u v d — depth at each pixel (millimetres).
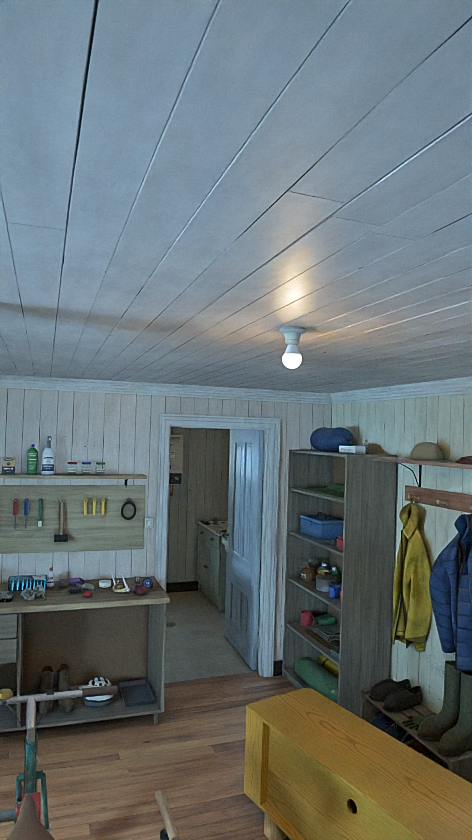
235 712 3593
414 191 745
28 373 3429
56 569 3660
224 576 5699
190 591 6403
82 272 1188
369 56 475
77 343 2183
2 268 1165
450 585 2884
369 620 3443
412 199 771
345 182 728
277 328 1761
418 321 1585
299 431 4311
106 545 3761
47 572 3640
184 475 6442
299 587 4206
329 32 446
